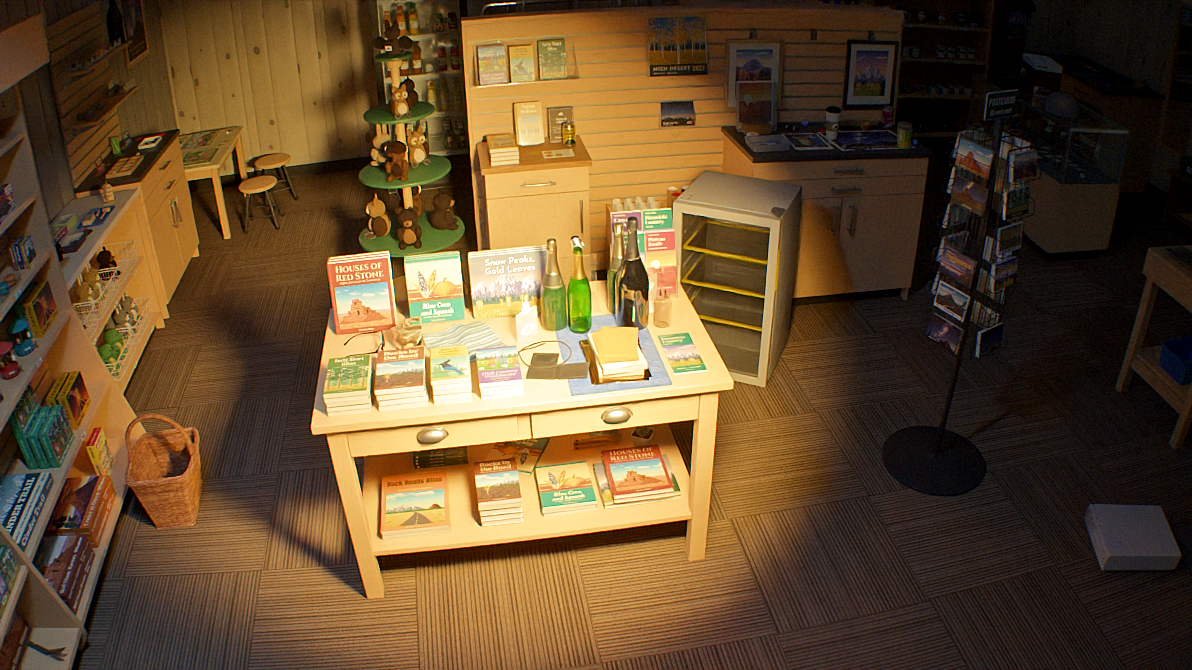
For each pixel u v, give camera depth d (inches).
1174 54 223.57
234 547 128.71
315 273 208.75
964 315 121.14
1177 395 153.14
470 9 250.50
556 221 171.24
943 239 119.35
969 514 129.70
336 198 250.48
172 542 129.20
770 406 157.18
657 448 129.50
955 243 119.93
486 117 174.30
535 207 169.06
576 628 115.26
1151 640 102.51
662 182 187.98
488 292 121.56
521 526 120.24
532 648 112.42
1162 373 143.81
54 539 115.57
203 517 134.51
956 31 272.95
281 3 239.48
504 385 105.60
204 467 145.66
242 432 154.39
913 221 178.34
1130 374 153.03
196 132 255.04
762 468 142.55
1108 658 101.37
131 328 180.52
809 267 180.40
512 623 116.27
